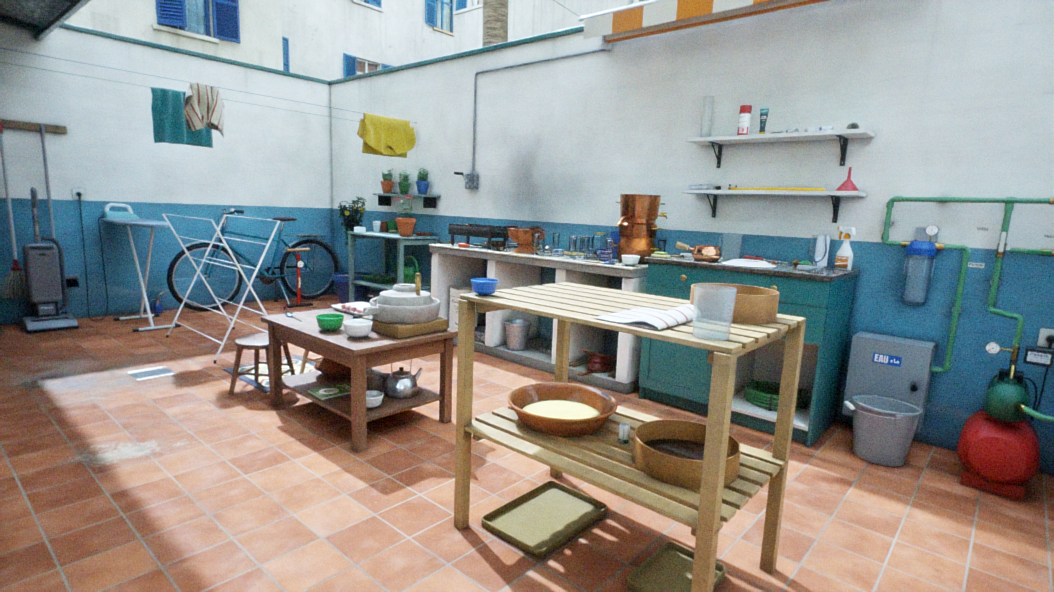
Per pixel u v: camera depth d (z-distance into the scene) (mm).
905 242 2761
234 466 2309
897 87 2802
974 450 2346
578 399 2074
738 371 3192
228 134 5509
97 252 4865
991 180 2602
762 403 2976
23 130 4415
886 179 2867
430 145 5187
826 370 2788
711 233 3497
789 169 3164
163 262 5244
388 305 2634
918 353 2703
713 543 1316
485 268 4861
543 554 1786
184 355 3853
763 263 2888
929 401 2838
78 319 4781
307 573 1671
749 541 1931
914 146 2778
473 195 4873
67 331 4369
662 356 3213
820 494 2283
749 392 3051
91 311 4891
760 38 3201
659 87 3634
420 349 2677
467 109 4821
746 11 3140
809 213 3118
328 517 1967
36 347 3903
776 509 1729
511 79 4460
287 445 2523
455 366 3855
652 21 3248
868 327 2982
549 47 4184
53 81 4506
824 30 2988
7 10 4095
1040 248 2515
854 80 2919
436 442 2617
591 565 1762
